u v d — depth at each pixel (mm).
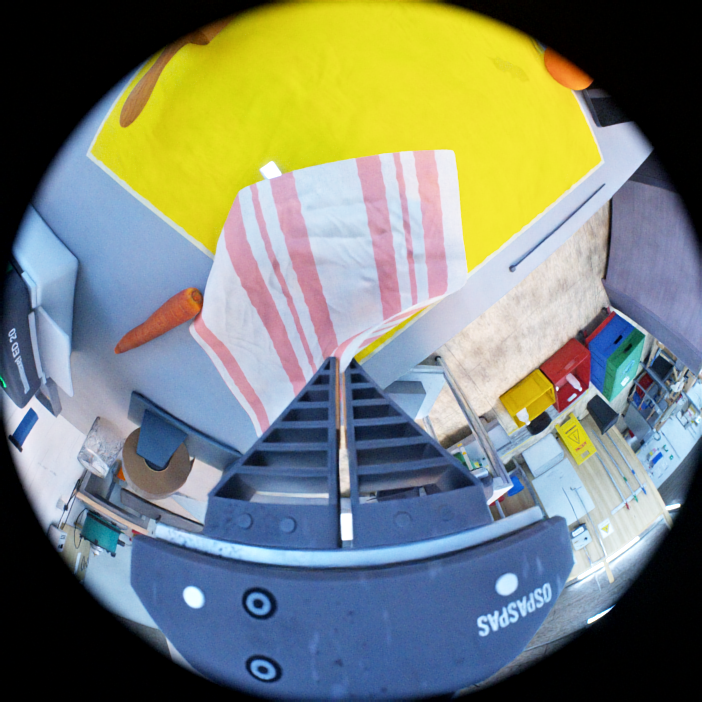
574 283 1137
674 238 376
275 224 155
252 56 75
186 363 234
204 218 153
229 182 140
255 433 315
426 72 96
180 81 71
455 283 184
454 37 67
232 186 143
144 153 103
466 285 214
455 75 95
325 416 86
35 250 73
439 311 229
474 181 155
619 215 731
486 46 67
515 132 123
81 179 87
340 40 75
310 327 223
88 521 689
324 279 187
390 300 214
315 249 167
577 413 2214
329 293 196
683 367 963
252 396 270
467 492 55
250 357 237
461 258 187
